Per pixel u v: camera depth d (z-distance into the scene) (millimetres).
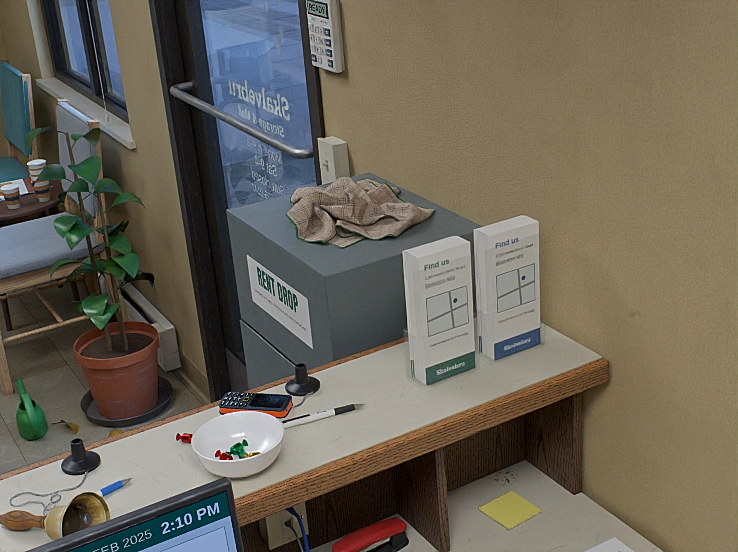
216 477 1532
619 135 1602
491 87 1851
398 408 1663
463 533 1840
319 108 2432
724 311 1511
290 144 2612
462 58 1904
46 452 3616
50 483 1551
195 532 1317
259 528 1764
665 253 1584
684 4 1425
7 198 4325
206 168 3361
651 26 1487
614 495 1856
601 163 1654
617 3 1532
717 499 1628
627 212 1632
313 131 2486
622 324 1714
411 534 1848
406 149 2159
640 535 1799
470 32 1862
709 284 1522
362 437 1597
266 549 1785
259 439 1583
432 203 2117
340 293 1864
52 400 3933
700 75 1433
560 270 1819
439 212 2069
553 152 1750
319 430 1624
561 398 1718
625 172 1612
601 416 1828
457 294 1685
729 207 1451
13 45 5110
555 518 1857
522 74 1766
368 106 2248
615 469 1834
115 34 3653
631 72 1545
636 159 1584
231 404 1680
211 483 1325
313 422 1646
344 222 2000
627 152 1597
